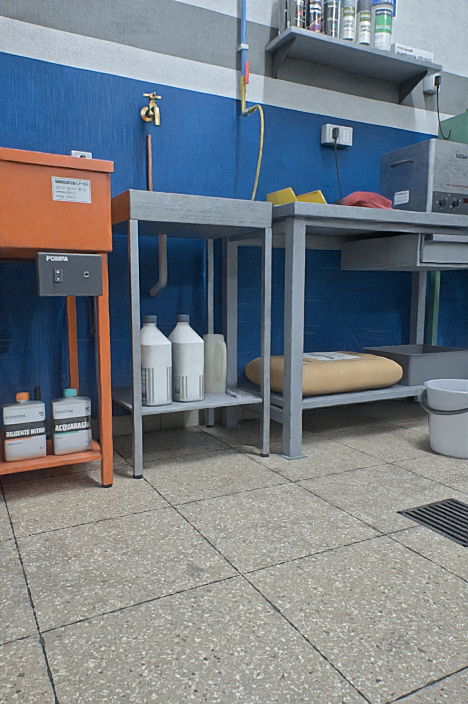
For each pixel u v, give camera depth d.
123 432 2.191
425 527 1.359
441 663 0.875
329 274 2.607
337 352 2.393
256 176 2.169
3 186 1.380
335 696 0.802
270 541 1.277
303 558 1.199
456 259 2.191
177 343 1.797
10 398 1.990
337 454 1.946
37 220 1.426
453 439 1.909
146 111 2.082
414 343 2.810
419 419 2.474
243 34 2.220
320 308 2.604
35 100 1.921
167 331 2.247
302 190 2.481
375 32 2.388
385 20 2.377
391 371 2.204
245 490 1.596
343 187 2.587
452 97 2.846
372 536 1.307
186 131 2.190
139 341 1.642
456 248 2.184
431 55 2.537
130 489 1.604
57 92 1.951
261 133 2.138
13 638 0.933
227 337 2.277
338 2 2.257
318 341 2.621
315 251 2.553
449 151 2.172
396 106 2.680
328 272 2.602
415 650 0.904
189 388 1.811
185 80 2.166
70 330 1.960
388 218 1.936
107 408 1.586
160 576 1.124
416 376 2.310
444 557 1.211
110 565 1.169
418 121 2.758
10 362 1.976
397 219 1.956
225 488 1.612
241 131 2.304
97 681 0.832
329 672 0.850
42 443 1.567
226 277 2.248
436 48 2.756
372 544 1.266
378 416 2.528
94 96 2.011
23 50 1.888
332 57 2.375
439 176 2.163
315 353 2.358
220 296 2.345
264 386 1.873
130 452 1.964
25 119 1.912
